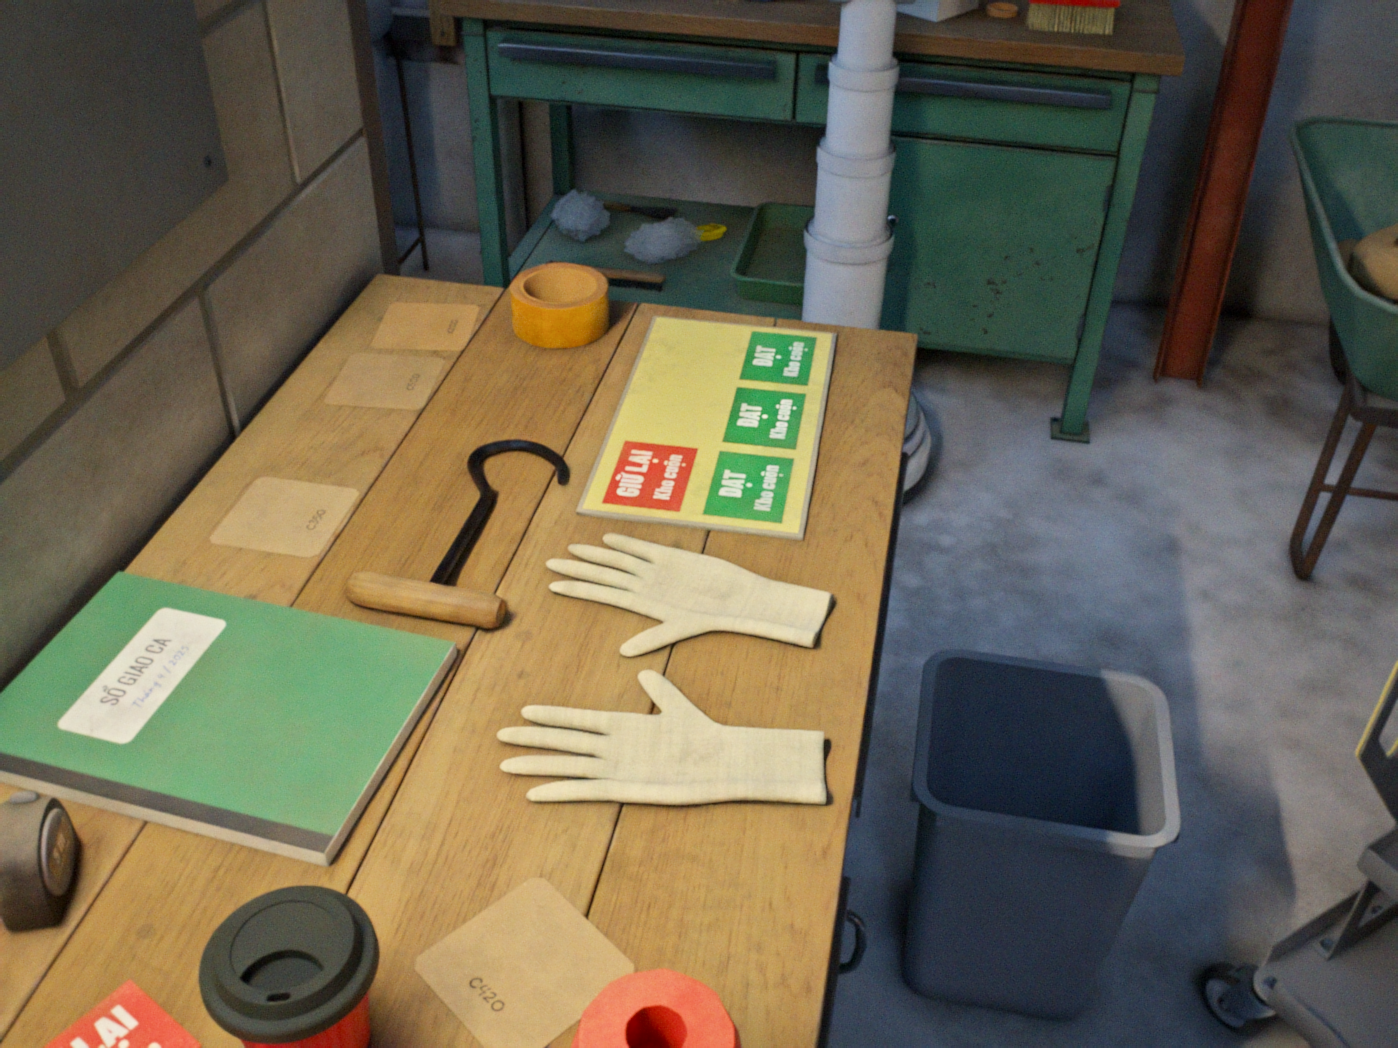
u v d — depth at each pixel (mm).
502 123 3243
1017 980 1683
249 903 719
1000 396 2946
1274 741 2131
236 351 1261
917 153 2509
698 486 1203
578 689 1002
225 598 1056
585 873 868
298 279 1366
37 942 817
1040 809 1811
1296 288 3199
